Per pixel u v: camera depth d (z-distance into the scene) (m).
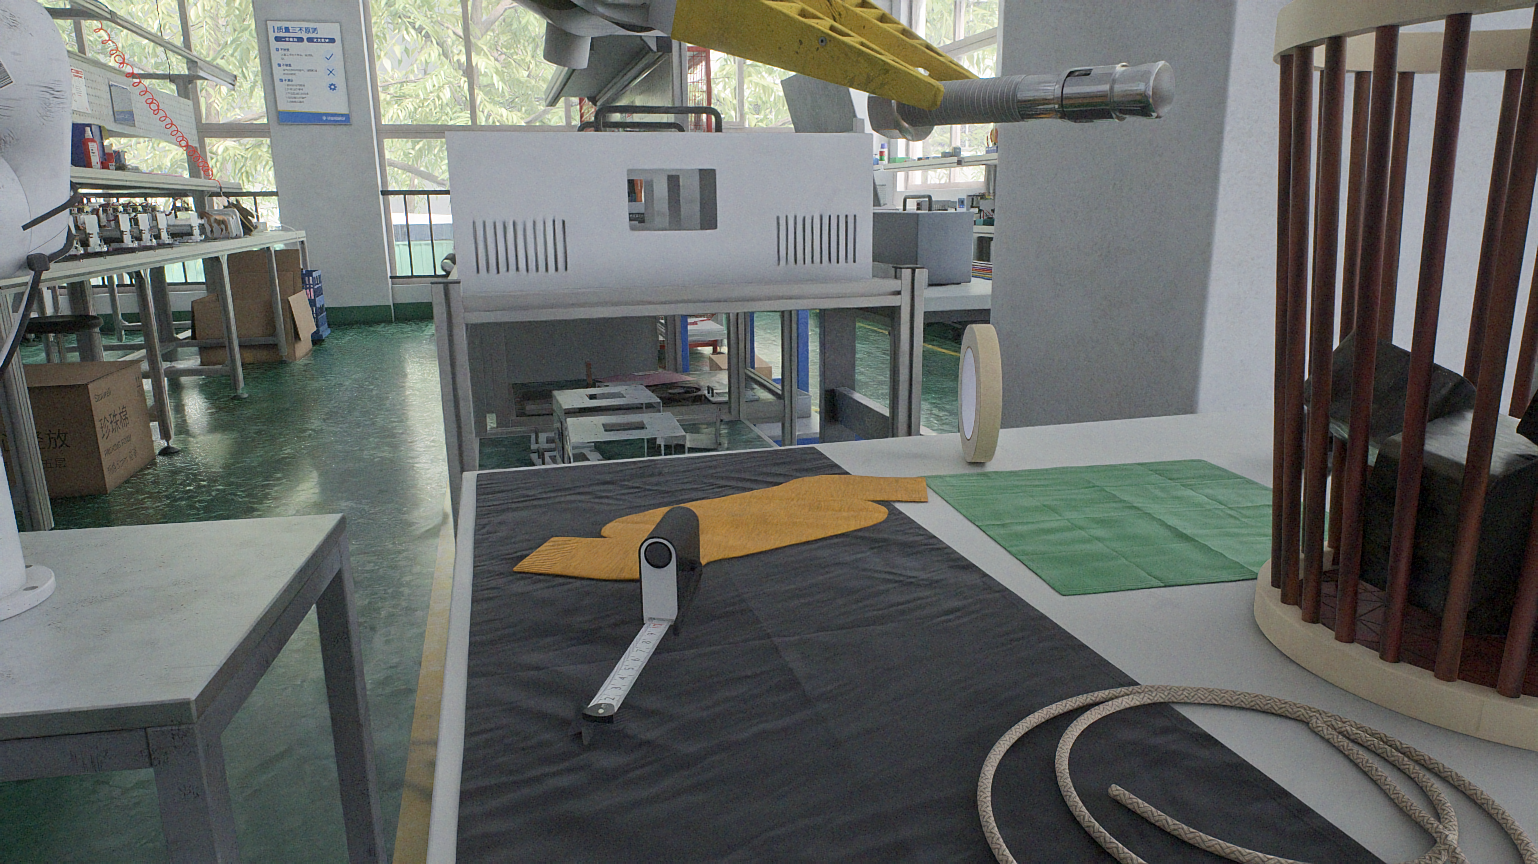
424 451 3.929
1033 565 0.593
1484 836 0.339
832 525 0.664
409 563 2.696
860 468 0.816
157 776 0.554
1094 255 1.294
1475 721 0.400
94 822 1.571
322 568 0.805
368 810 0.918
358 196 8.063
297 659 2.131
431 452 3.912
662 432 1.250
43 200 0.674
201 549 0.787
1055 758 0.384
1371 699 0.429
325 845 1.507
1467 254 1.182
